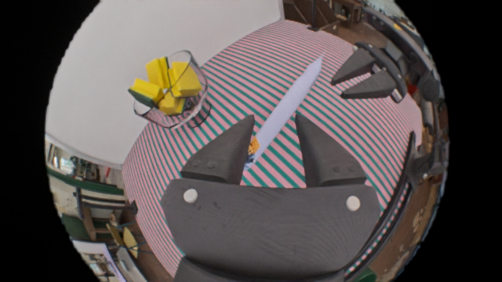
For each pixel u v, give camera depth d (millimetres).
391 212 145
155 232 324
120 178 1663
